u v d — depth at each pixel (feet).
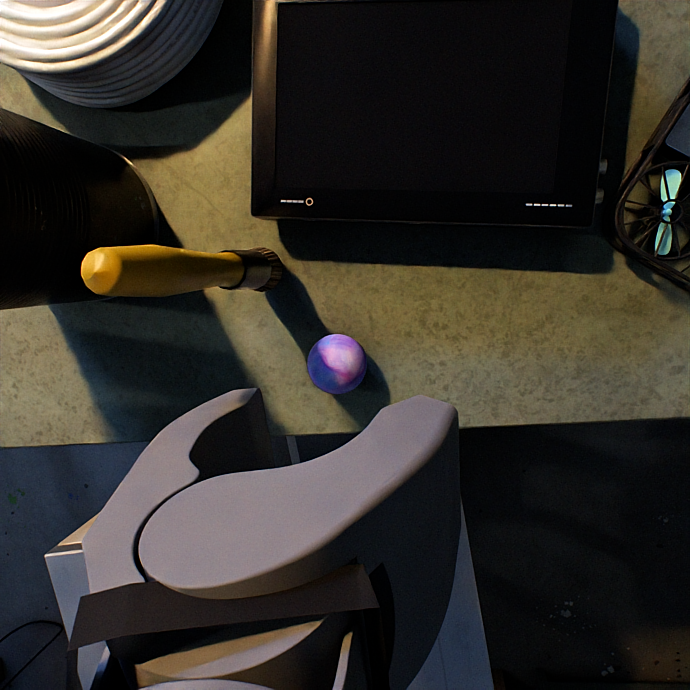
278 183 0.957
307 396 1.120
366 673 0.454
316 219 0.957
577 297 1.014
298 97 0.929
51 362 1.192
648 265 0.979
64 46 0.898
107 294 0.512
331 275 1.073
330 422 1.122
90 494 4.517
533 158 0.891
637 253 0.926
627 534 3.931
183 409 1.165
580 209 0.891
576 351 1.030
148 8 0.874
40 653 4.853
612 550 3.965
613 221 0.926
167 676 0.363
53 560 1.419
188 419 0.626
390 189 0.931
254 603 0.383
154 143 1.081
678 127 0.888
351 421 1.115
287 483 0.479
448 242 1.031
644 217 0.976
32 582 4.742
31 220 0.748
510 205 0.906
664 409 1.024
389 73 0.902
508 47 0.870
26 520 4.648
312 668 0.393
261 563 0.392
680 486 3.823
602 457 3.868
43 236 0.778
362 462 0.497
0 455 4.581
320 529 0.419
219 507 0.457
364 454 0.509
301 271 1.080
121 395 1.180
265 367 1.123
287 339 1.107
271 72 0.926
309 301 1.088
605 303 1.008
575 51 0.855
